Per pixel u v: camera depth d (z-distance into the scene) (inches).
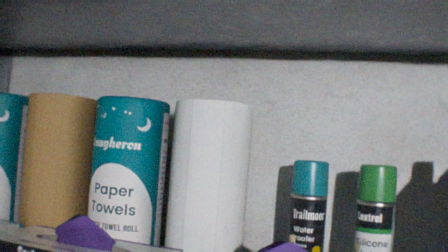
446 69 29.43
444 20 22.25
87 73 36.73
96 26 29.20
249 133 28.02
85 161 30.84
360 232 24.84
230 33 28.69
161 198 29.59
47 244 21.30
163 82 34.83
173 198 27.20
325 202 26.56
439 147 29.10
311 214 26.11
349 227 30.17
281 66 32.51
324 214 26.49
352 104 30.93
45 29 30.73
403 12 21.80
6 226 24.65
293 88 32.13
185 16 25.75
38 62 38.18
